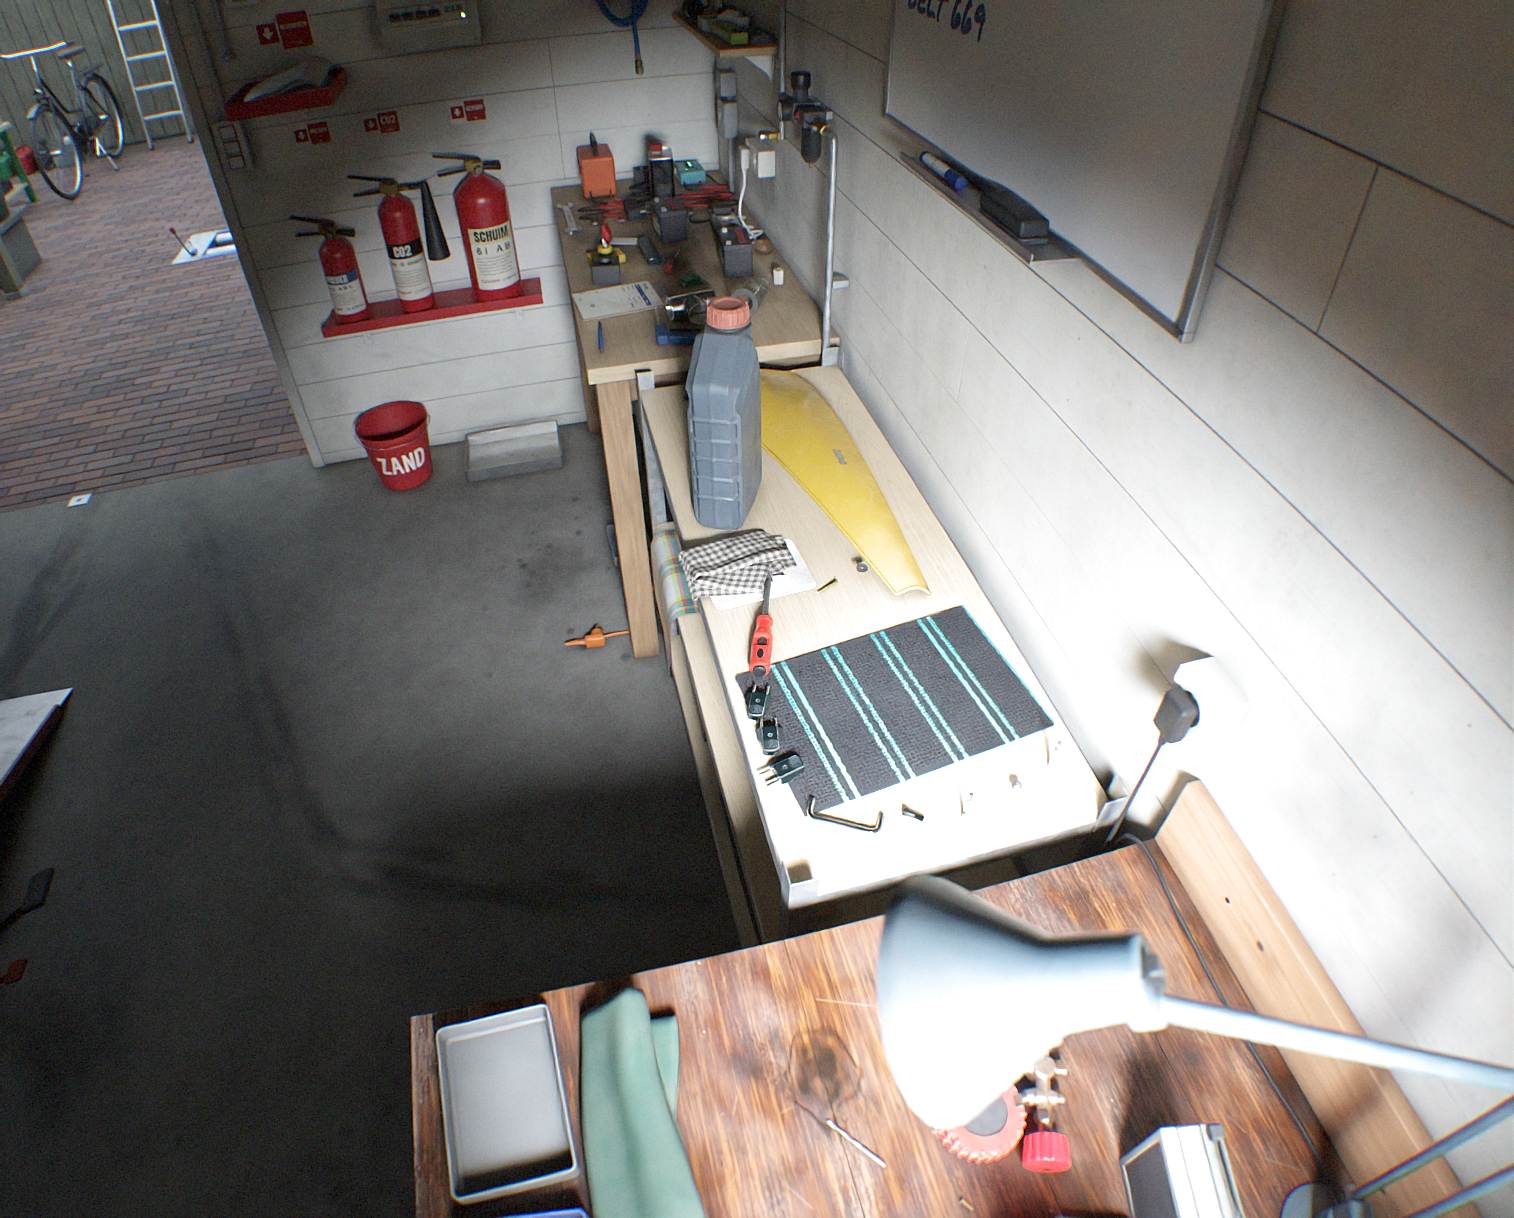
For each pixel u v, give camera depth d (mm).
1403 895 658
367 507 2965
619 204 2560
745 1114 792
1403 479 609
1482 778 572
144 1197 1423
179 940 1812
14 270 4534
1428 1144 634
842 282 1785
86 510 3006
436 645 2483
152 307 4334
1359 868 705
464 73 2418
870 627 1320
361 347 2902
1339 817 724
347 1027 1686
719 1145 771
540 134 2592
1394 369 598
